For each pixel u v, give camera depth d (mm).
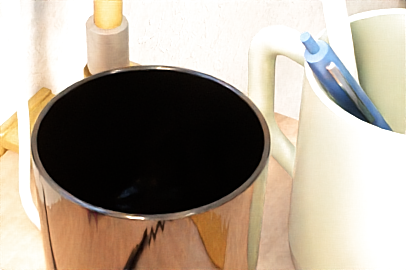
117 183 388
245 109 350
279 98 858
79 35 537
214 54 705
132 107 369
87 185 380
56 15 511
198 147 377
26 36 493
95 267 323
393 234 385
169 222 307
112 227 309
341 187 384
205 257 322
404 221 381
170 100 368
